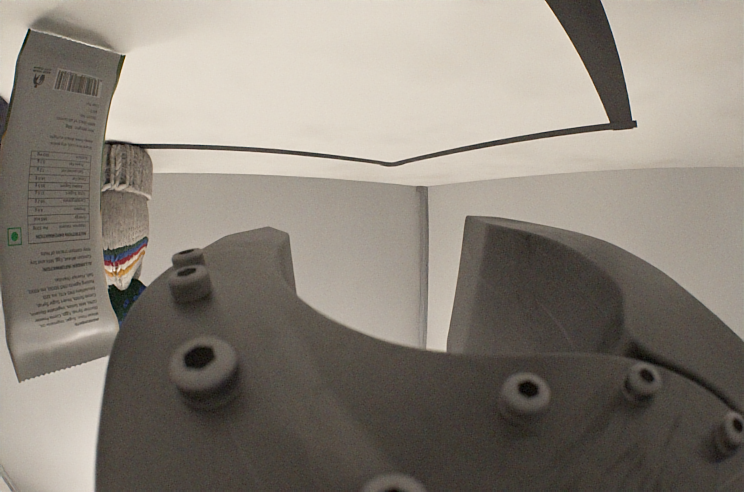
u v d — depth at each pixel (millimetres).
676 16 58
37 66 59
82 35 80
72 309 90
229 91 208
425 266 946
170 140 309
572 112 234
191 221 543
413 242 936
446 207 886
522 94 215
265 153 440
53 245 82
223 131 309
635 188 437
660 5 59
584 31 109
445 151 452
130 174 283
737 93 74
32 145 66
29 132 63
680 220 352
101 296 109
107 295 114
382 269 861
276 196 661
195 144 344
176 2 90
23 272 65
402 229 905
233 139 346
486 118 288
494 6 110
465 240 97
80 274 96
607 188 493
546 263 53
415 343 963
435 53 167
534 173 616
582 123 258
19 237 63
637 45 100
